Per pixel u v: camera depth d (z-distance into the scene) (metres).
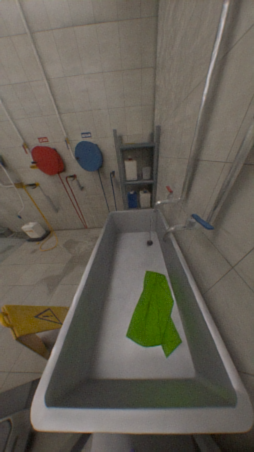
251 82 0.204
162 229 0.843
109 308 0.591
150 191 1.657
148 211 0.983
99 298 0.583
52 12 0.746
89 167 1.327
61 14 0.752
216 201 0.284
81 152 1.221
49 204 1.818
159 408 0.210
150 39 0.828
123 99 1.047
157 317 0.542
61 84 0.974
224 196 0.265
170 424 0.195
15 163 1.399
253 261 0.225
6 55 0.859
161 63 0.762
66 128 1.183
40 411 0.213
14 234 2.189
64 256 1.596
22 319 0.569
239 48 0.220
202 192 0.393
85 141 1.155
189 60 0.408
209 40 0.300
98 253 0.613
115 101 1.055
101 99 1.044
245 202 0.236
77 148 1.195
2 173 1.475
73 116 1.121
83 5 0.732
